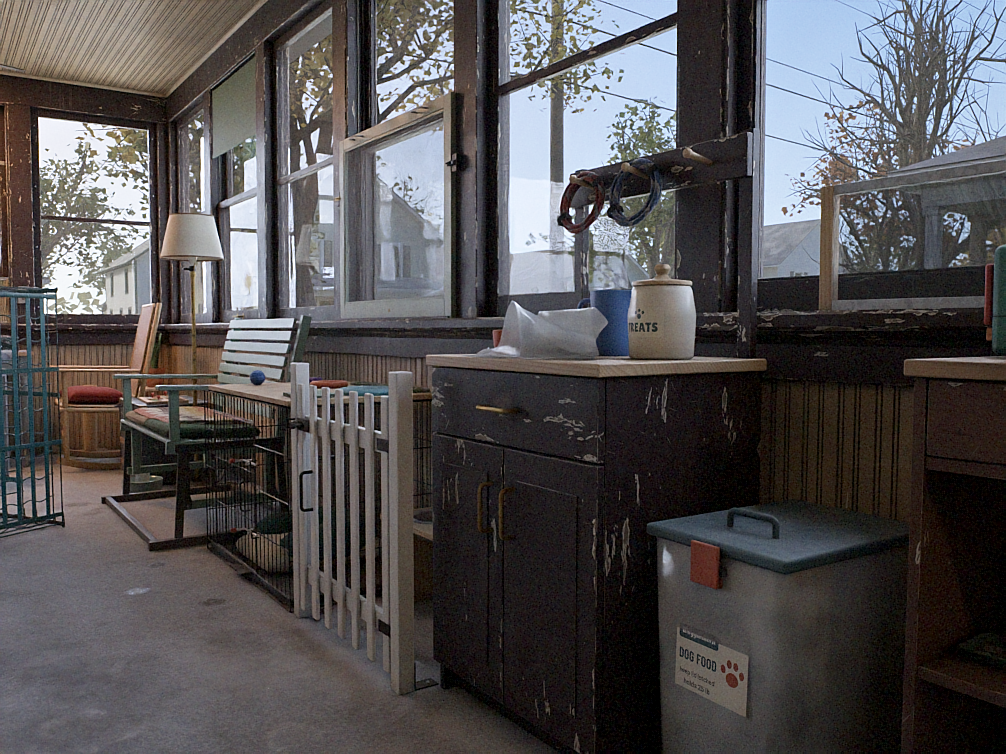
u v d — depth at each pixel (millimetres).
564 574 1600
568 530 1586
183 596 2752
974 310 1420
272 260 4531
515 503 1732
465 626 1905
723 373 1699
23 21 4702
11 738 1779
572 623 1585
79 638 2368
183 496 3383
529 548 1691
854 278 1649
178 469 3367
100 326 5972
